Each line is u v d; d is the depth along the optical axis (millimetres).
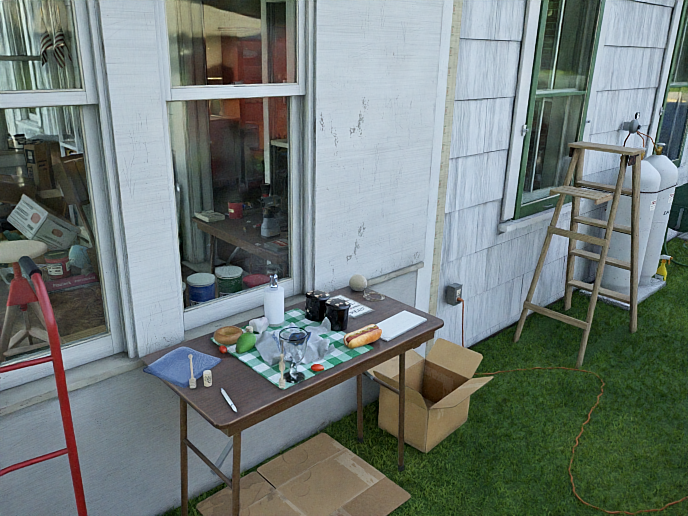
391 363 2835
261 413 1684
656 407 2970
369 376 2428
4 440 1730
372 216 2559
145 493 2137
